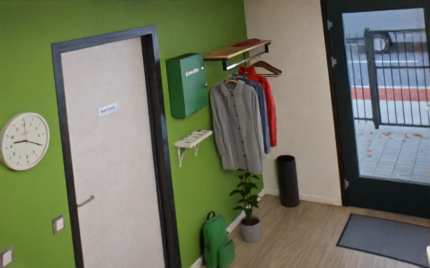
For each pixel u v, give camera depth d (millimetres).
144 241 3259
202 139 3572
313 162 4517
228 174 4200
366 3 4137
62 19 2647
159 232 3416
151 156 3415
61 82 2595
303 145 4564
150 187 3373
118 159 3104
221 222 3660
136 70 3349
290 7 4544
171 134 3481
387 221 3990
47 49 2535
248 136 3745
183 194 3548
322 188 4481
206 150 3903
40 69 2483
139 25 3257
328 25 4323
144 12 3321
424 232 3772
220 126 3890
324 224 4070
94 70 2979
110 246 2962
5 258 2187
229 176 4213
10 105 2303
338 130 4352
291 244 3809
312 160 4521
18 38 2380
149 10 3376
